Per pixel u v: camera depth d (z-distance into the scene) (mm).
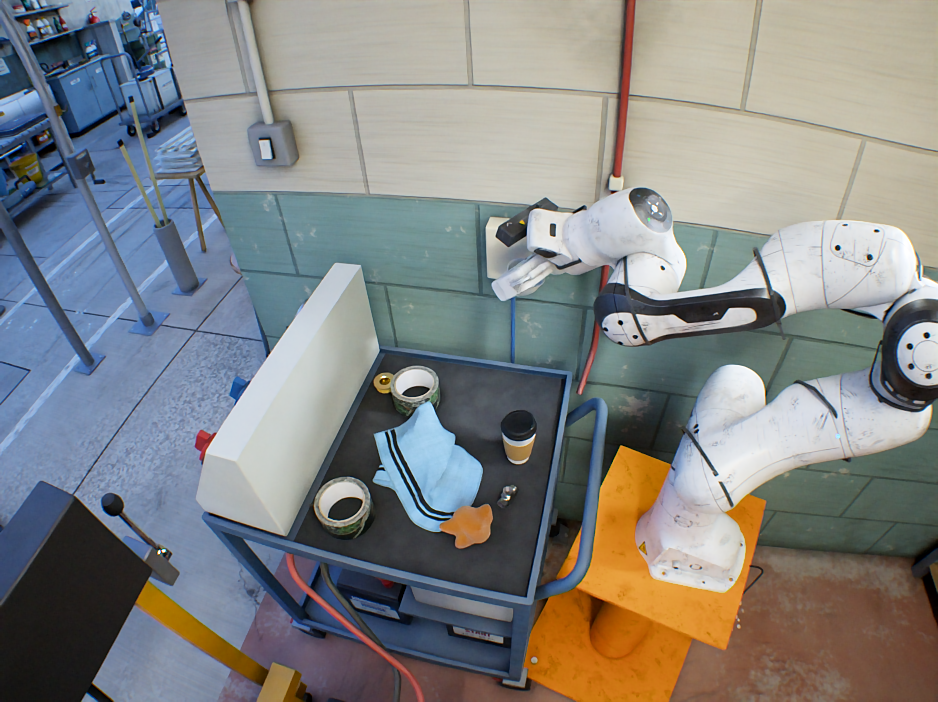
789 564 1509
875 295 508
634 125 816
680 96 760
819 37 623
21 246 1882
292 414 893
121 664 1359
